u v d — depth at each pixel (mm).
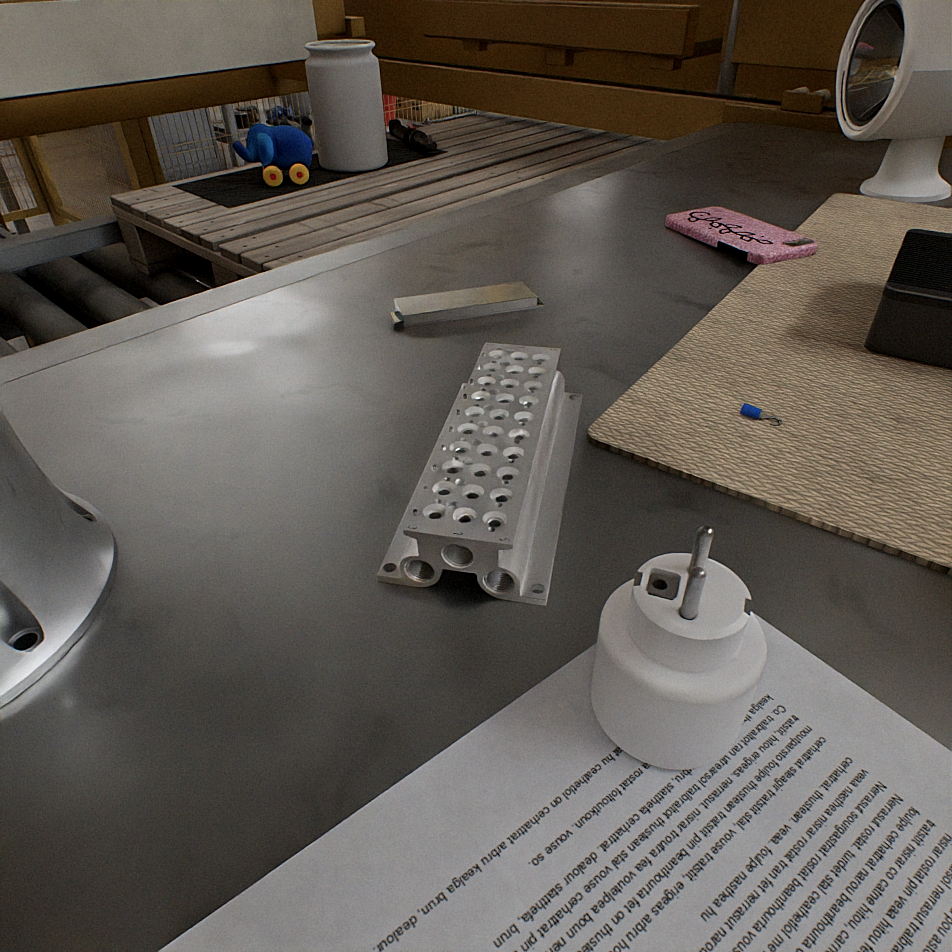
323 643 278
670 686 208
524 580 298
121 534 333
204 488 360
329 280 585
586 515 338
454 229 685
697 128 1145
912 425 388
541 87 1315
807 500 338
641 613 212
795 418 396
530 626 283
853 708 250
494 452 328
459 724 248
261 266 992
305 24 1468
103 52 1229
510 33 1376
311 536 329
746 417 397
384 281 581
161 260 1317
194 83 1758
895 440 377
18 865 212
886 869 207
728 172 835
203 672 268
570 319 515
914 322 432
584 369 454
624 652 218
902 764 233
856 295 531
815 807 222
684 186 791
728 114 1086
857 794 225
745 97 1085
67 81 1209
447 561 288
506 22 1372
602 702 237
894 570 305
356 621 287
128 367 468
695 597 201
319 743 243
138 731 248
